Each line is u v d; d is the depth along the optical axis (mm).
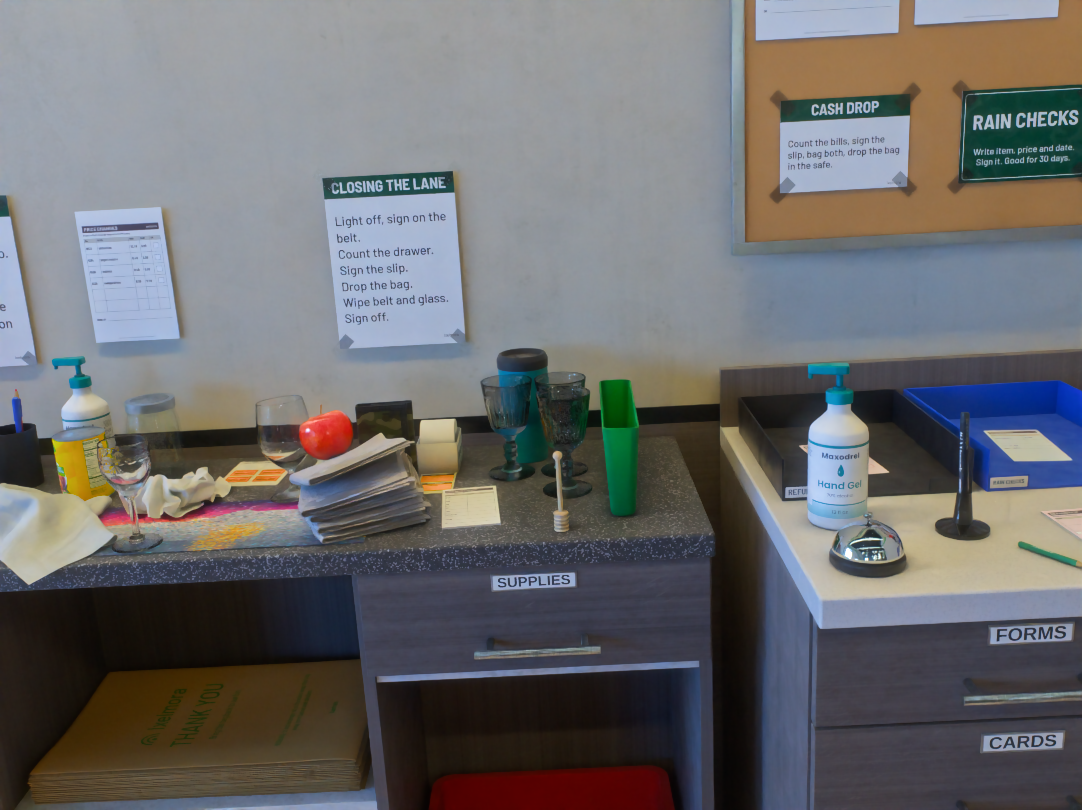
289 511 1529
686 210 1702
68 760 1575
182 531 1474
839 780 1221
